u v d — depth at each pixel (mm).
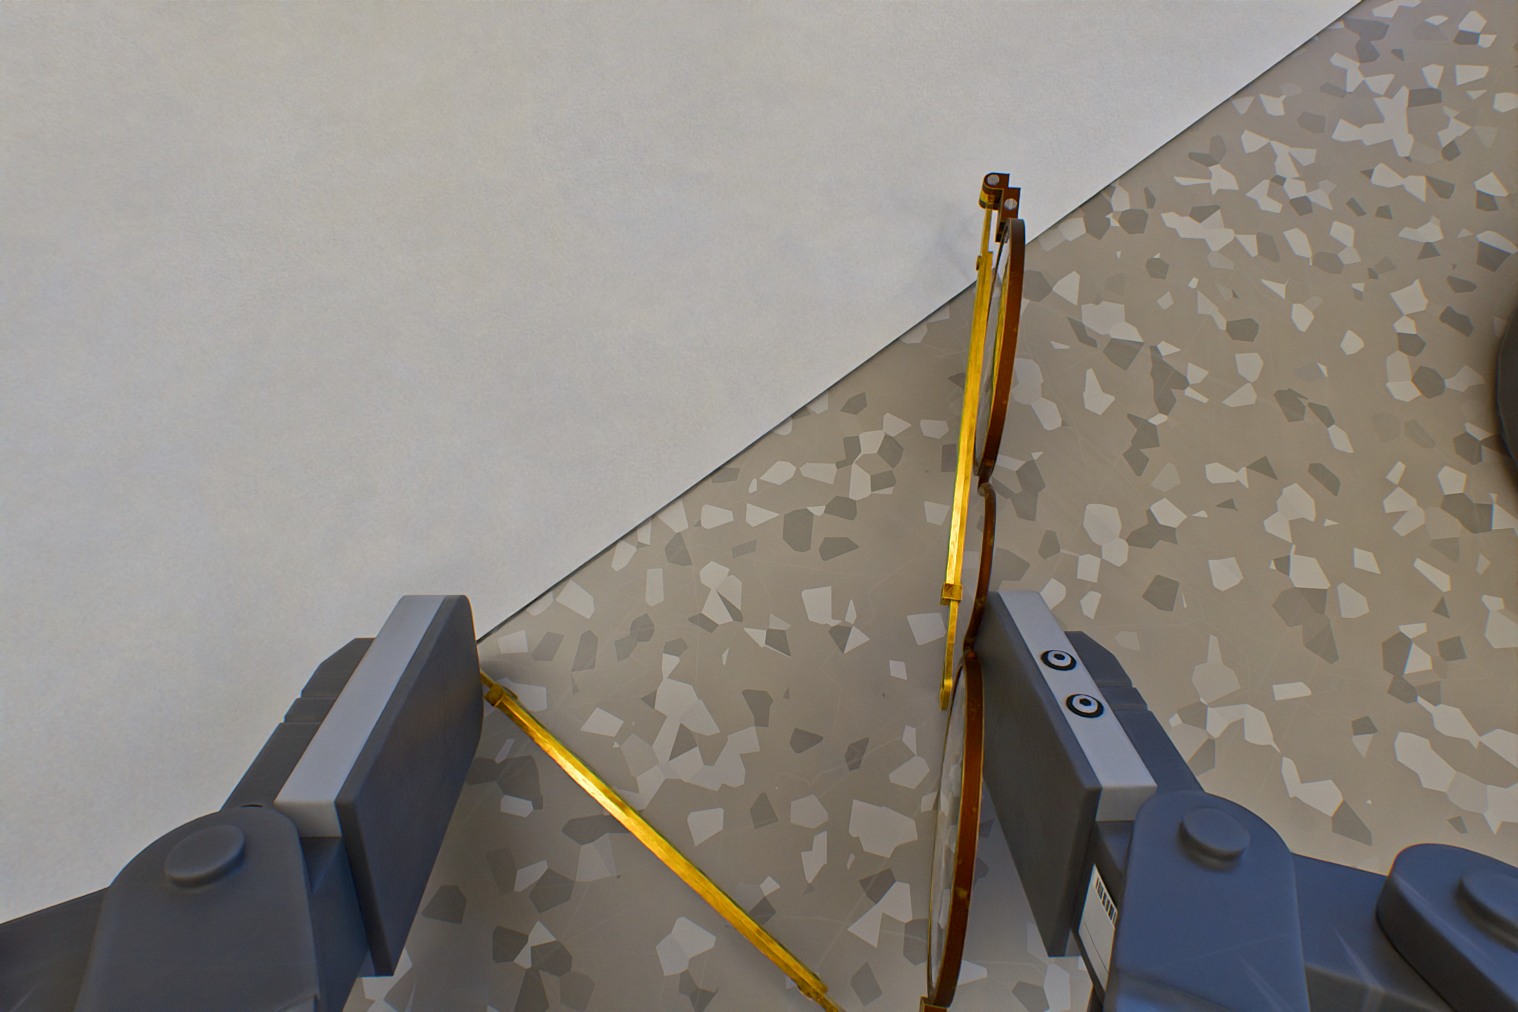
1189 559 136
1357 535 139
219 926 65
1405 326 152
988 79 163
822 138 156
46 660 121
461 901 115
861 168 155
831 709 126
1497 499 143
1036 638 103
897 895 119
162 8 156
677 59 160
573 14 162
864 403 142
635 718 124
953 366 145
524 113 154
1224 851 72
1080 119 161
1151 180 159
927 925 118
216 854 69
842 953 116
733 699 125
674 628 128
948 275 149
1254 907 69
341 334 139
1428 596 137
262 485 130
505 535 130
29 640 121
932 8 167
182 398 134
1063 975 117
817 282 147
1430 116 167
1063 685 95
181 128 149
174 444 131
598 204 149
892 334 145
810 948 116
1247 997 62
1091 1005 82
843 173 154
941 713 127
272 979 61
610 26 161
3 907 112
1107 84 164
